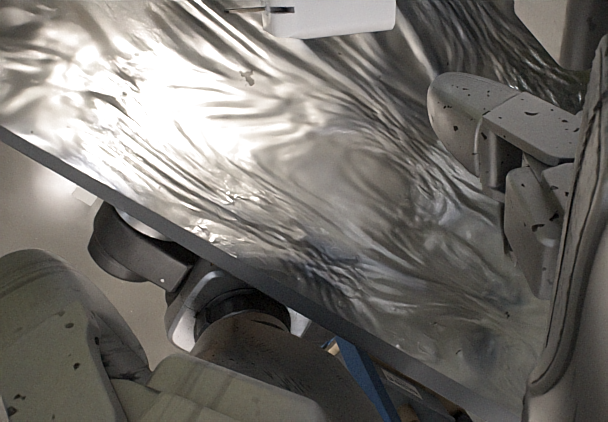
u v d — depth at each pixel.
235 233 0.345
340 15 0.243
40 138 0.289
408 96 0.331
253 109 0.311
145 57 0.283
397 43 0.314
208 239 0.342
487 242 0.402
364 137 0.337
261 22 0.290
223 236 0.344
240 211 0.339
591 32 0.065
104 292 1.281
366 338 0.417
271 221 0.347
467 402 0.484
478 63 0.333
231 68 0.297
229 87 0.301
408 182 0.360
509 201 0.112
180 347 0.478
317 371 0.365
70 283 0.078
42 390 0.060
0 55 0.266
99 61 0.279
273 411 0.054
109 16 0.270
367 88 0.322
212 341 0.345
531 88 0.351
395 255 0.386
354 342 0.415
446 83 0.140
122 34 0.275
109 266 0.498
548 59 0.344
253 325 0.382
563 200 0.097
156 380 0.060
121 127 0.297
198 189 0.325
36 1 0.259
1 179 1.103
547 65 0.346
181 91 0.296
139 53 0.281
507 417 0.509
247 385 0.057
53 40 0.269
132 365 0.077
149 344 1.382
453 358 0.451
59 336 0.066
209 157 0.317
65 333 0.066
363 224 0.366
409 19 0.309
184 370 0.060
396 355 0.433
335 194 0.350
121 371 0.075
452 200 0.376
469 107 0.129
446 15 0.314
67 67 0.276
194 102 0.300
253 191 0.335
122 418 0.057
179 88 0.295
